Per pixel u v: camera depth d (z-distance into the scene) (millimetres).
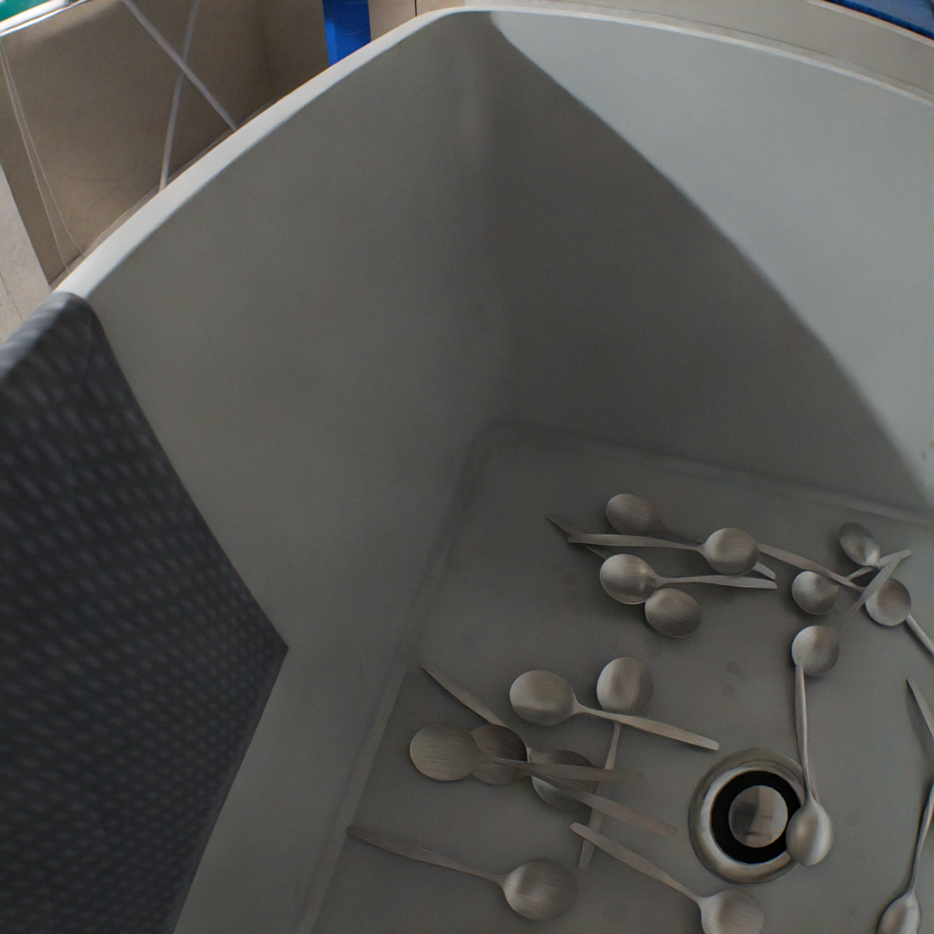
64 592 131
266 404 214
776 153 310
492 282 431
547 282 423
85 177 1564
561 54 308
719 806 336
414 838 335
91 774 142
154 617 166
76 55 1331
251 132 180
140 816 163
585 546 459
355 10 1412
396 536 370
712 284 386
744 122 304
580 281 415
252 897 241
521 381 492
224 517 200
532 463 507
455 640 417
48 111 1325
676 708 379
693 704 380
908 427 405
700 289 392
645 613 416
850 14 274
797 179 316
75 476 131
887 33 265
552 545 460
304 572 262
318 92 201
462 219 384
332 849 328
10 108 1192
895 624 395
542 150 356
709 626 414
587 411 494
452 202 363
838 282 352
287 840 275
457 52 310
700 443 483
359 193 248
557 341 456
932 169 274
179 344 163
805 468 466
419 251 327
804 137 296
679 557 449
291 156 195
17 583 116
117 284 135
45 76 1259
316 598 277
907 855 292
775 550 440
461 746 365
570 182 366
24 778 117
